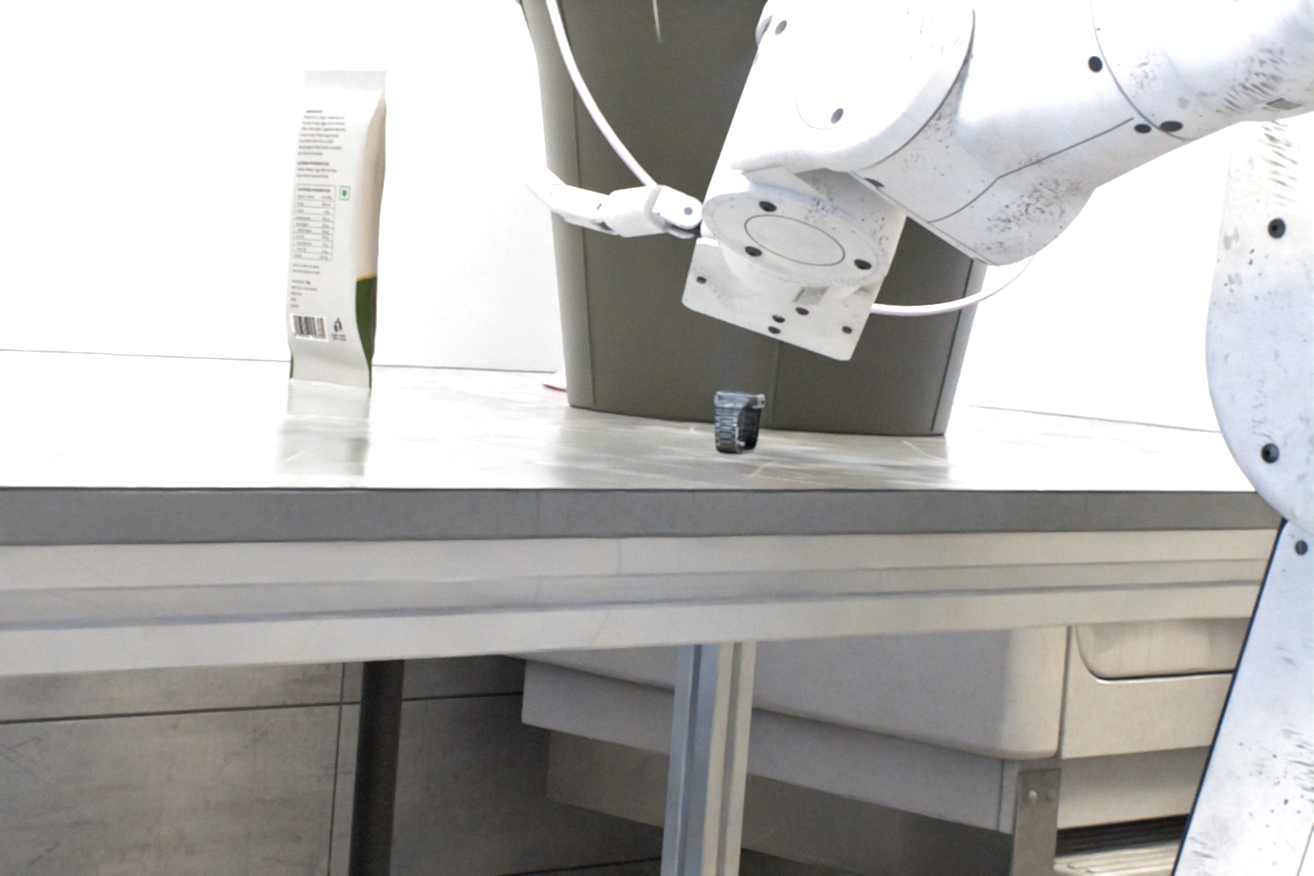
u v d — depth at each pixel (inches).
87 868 119.24
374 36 87.78
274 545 43.07
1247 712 49.64
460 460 50.89
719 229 48.49
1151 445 76.14
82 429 51.32
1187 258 88.35
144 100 82.27
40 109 79.95
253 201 85.21
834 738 116.62
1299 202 46.69
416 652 45.17
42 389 62.60
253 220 85.27
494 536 45.58
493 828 134.07
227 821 123.81
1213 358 47.70
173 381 70.18
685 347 69.40
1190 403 88.21
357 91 73.69
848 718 114.62
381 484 44.41
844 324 52.93
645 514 47.80
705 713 97.73
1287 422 46.77
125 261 82.31
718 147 68.27
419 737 130.59
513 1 91.50
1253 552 60.90
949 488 53.44
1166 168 88.88
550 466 51.13
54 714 117.52
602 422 66.71
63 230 80.80
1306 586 48.94
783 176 46.20
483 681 132.87
